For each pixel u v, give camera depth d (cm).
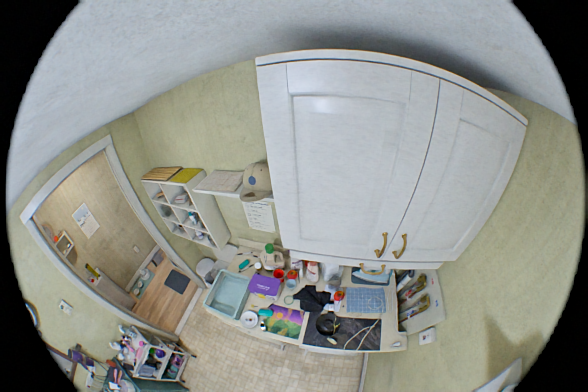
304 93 30.7
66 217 62.0
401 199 39.4
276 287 91.9
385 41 26.3
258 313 85.7
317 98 31.3
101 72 9.4
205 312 155.8
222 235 119.0
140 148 93.5
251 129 71.8
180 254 147.2
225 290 100.5
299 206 50.8
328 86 28.5
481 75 18.1
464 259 42.2
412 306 67.4
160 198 107.6
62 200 56.1
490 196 28.1
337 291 93.1
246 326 78.9
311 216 51.3
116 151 71.5
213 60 39.9
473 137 23.1
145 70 22.6
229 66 54.4
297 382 94.4
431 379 24.2
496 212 28.3
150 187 105.7
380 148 33.5
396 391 38.3
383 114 29.1
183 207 96.3
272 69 28.5
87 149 45.4
